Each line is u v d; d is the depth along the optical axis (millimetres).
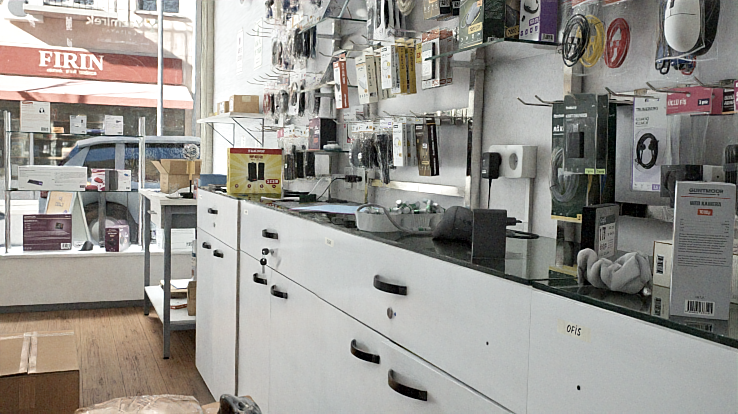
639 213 1428
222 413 2266
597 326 920
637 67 1465
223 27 5575
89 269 5340
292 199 2812
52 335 2926
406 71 2239
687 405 786
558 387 994
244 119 4624
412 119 2151
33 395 2436
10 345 2760
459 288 1253
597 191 1470
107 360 4082
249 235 2760
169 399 2273
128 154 8994
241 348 2889
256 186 3263
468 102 2088
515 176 1791
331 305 1877
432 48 2031
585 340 941
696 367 775
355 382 1714
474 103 2002
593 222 1147
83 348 4317
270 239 2467
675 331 813
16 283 5168
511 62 1883
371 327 1623
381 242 1597
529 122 1809
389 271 1530
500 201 1931
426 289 1370
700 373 770
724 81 1242
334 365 1852
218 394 3277
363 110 2841
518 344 1088
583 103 1367
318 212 2375
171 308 4474
